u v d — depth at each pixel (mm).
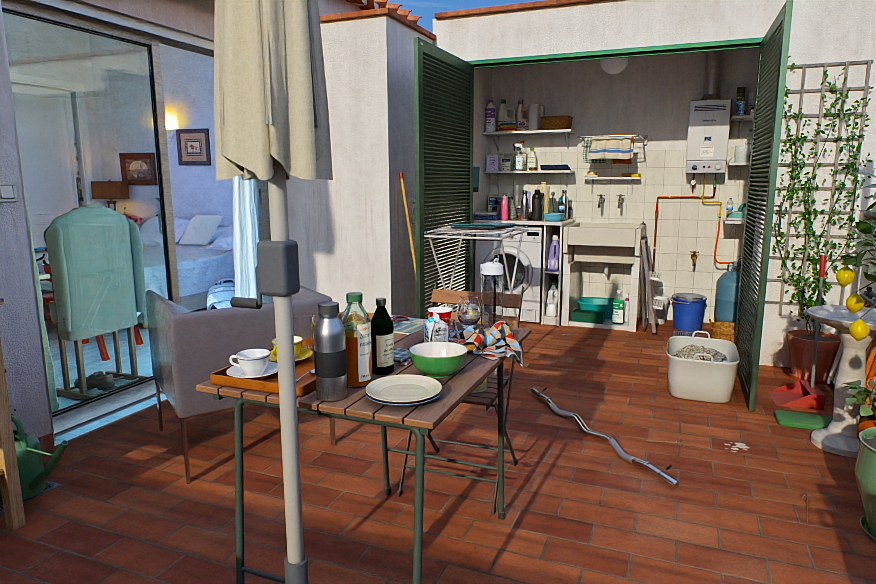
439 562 1991
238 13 1155
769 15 3760
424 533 2155
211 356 2467
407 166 4324
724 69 4945
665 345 4591
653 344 4620
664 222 5311
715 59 4815
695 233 5231
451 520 2237
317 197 4301
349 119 4104
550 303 5241
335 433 3008
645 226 5320
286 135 1206
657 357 4282
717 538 2121
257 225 4580
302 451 2809
